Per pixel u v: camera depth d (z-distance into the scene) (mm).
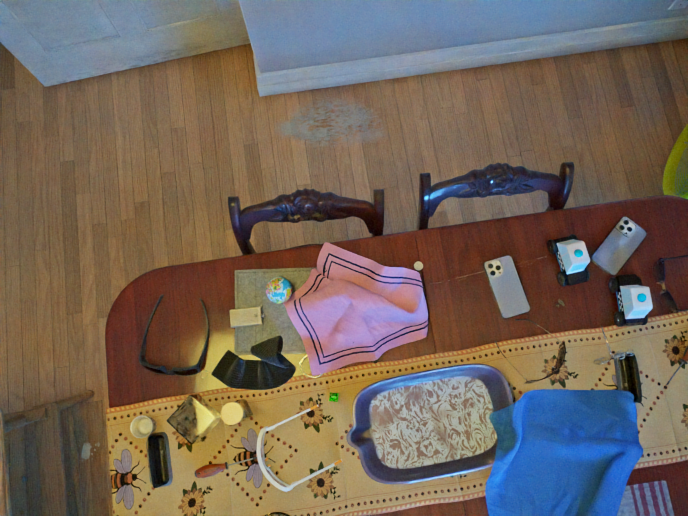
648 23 2272
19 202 2245
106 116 2324
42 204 2244
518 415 1286
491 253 1423
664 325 1383
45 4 1927
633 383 1328
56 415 1764
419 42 2180
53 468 1730
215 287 1403
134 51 2262
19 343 2127
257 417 1336
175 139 2303
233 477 1307
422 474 1275
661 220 1442
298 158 2287
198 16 2171
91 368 2108
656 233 1434
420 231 1435
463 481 1305
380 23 2029
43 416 1746
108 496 2012
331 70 2251
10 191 2255
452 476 1308
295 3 1858
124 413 1334
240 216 1390
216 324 1383
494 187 1394
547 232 1434
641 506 1292
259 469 1311
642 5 2165
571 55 2387
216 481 1305
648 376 1357
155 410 1338
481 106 2340
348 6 1912
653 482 1303
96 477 2026
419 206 1447
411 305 1308
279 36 2014
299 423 1333
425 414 1329
